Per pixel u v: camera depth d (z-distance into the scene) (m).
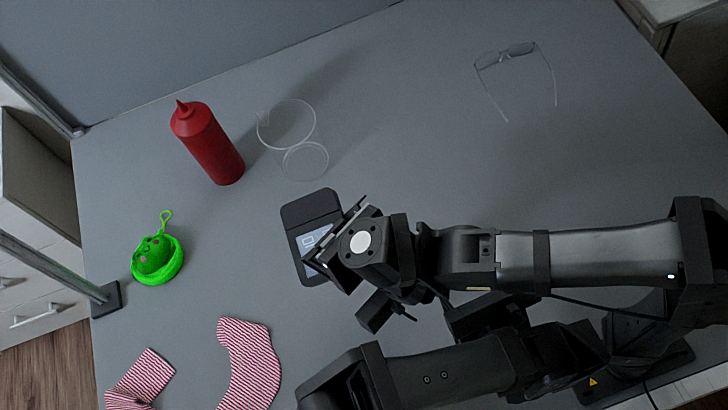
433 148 1.177
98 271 1.197
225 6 1.237
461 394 0.601
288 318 1.070
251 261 1.139
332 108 1.274
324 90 1.301
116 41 1.222
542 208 1.073
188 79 1.366
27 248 0.952
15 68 1.199
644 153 1.085
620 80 1.166
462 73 1.249
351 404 0.612
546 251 0.596
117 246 1.216
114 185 1.292
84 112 1.347
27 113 1.680
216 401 1.026
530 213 1.073
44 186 1.688
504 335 0.645
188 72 1.349
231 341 1.062
